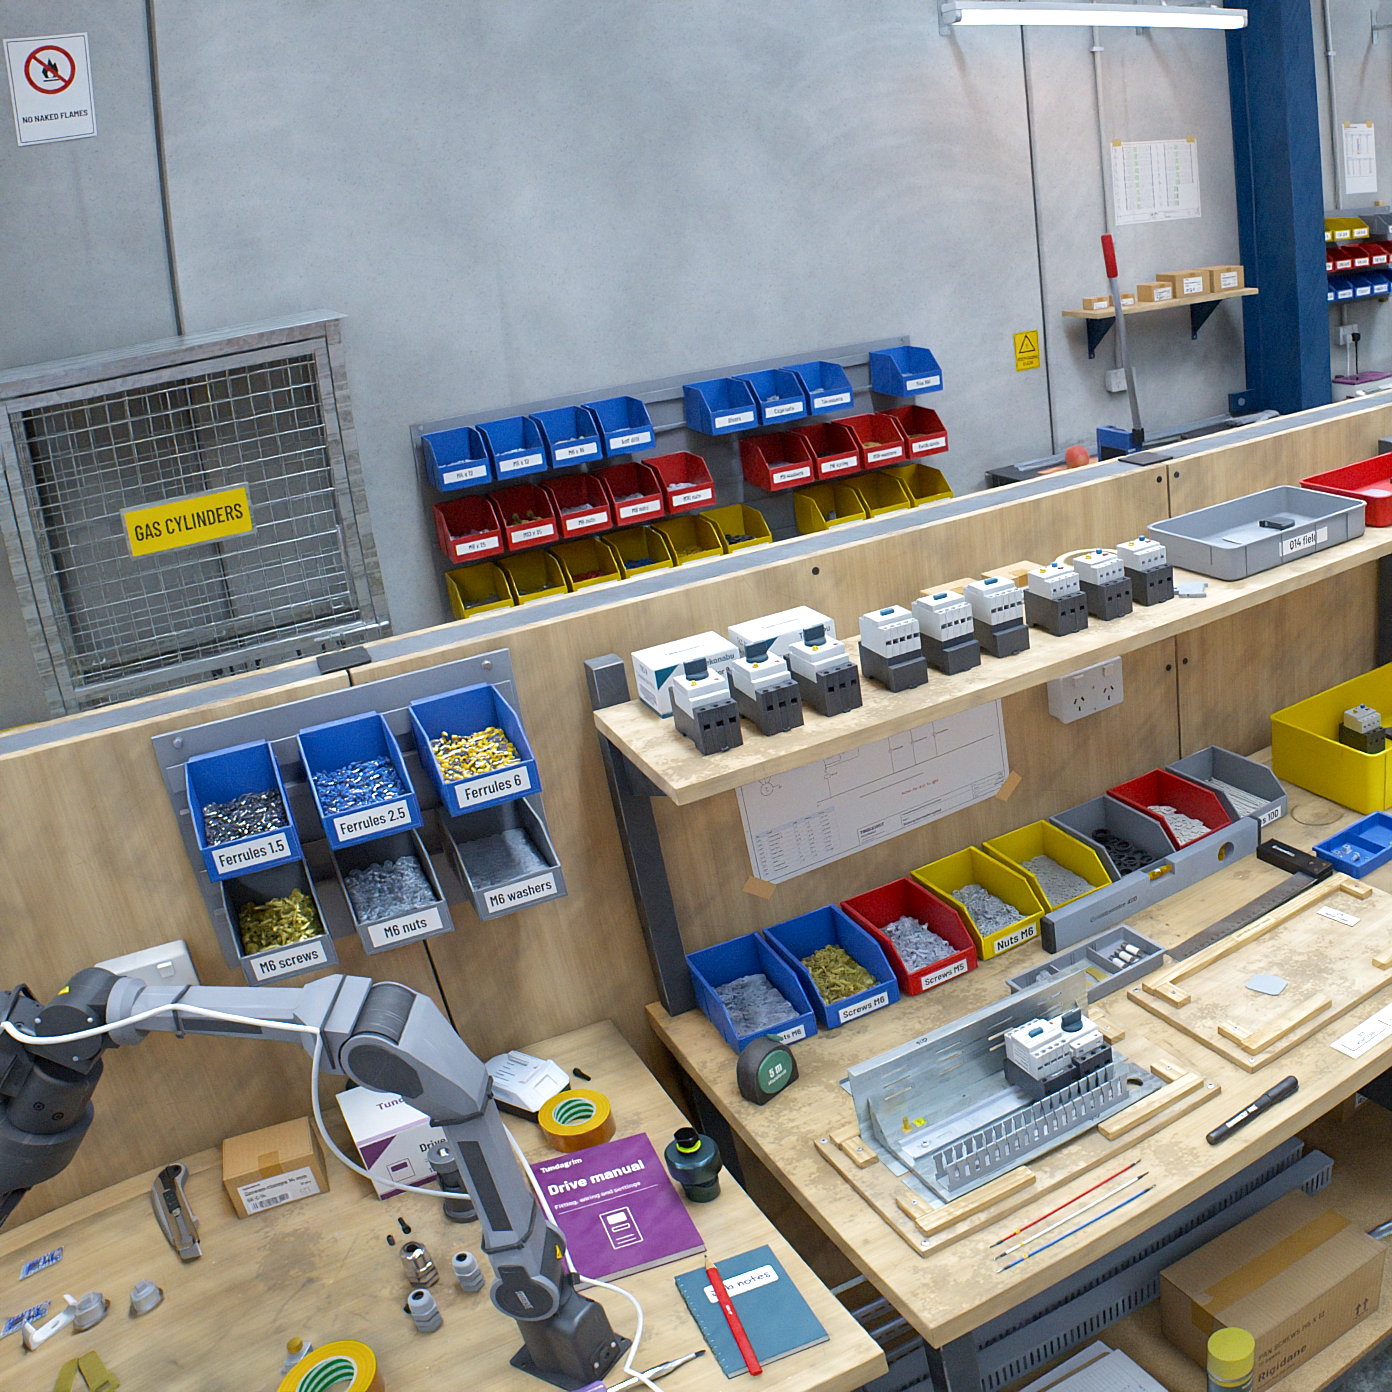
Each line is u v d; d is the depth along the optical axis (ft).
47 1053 2.713
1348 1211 6.368
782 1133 4.392
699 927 5.354
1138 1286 5.770
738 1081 4.566
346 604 10.496
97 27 8.536
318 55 9.757
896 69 13.238
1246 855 6.207
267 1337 3.261
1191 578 5.854
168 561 9.550
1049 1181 4.040
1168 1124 4.334
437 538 11.044
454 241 10.803
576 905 4.993
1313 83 15.568
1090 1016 4.929
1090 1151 4.182
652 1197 3.970
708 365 12.488
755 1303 3.493
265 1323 3.310
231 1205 3.789
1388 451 7.475
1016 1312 5.644
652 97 11.720
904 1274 3.662
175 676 8.328
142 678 8.165
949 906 5.531
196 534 8.337
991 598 5.053
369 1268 3.553
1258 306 16.790
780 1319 3.426
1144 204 15.482
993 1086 4.530
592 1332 3.167
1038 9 12.773
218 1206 3.781
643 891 4.990
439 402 10.931
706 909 5.365
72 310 8.780
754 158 12.451
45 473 8.796
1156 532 6.064
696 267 12.263
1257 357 16.913
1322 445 7.306
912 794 5.939
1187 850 6.000
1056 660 5.019
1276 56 15.641
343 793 4.046
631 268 11.868
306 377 10.151
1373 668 7.902
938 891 5.663
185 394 9.512
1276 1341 5.110
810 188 12.865
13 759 3.575
